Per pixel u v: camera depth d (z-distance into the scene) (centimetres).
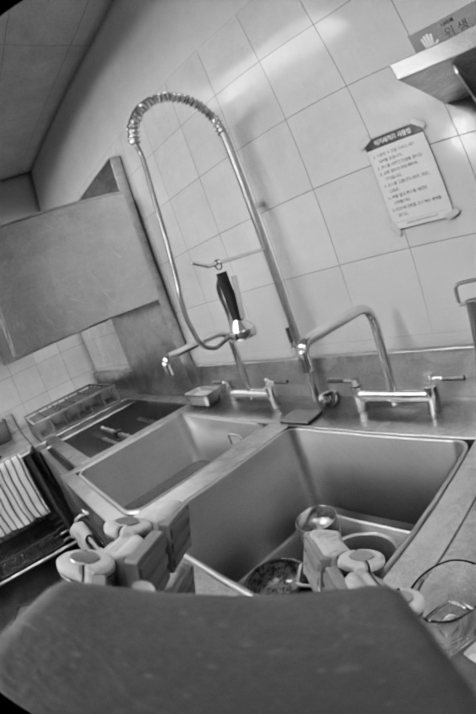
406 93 63.6
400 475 80.6
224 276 93.3
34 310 119.7
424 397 80.4
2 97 134.0
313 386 111.8
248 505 91.9
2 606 167.0
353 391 94.4
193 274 140.4
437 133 63.8
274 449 98.2
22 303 116.9
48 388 248.6
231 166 106.4
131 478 131.8
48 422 188.0
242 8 76.1
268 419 112.3
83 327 131.4
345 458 91.2
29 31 104.0
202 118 105.5
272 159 95.6
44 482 183.5
